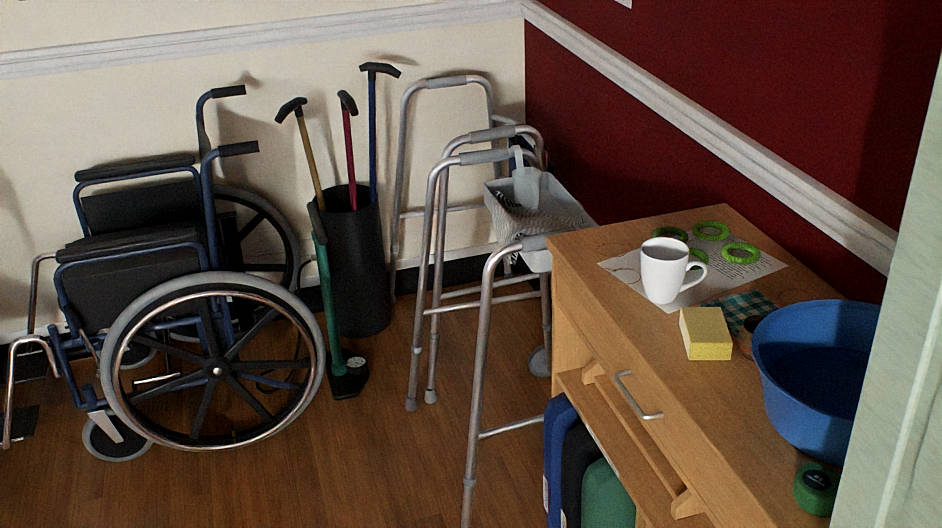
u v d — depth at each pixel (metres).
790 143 1.633
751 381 1.356
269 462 2.529
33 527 2.346
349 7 2.742
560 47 2.663
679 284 1.520
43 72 2.559
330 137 2.930
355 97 2.889
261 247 3.048
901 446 0.750
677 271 1.496
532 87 2.979
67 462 2.561
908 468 0.753
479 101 3.029
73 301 2.251
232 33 2.651
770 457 1.211
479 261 3.346
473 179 3.170
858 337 1.345
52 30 2.520
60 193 2.751
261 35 2.684
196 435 2.517
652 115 2.155
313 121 2.885
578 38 2.454
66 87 2.606
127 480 2.487
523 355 2.929
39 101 2.602
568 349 1.919
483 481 2.430
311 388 2.551
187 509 2.381
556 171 2.901
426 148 3.055
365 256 2.897
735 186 1.846
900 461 0.760
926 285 0.683
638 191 2.314
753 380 1.358
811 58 1.529
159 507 2.392
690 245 1.729
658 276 1.501
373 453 2.545
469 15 2.849
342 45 2.793
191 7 2.603
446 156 2.396
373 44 2.821
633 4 2.144
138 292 2.292
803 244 1.651
